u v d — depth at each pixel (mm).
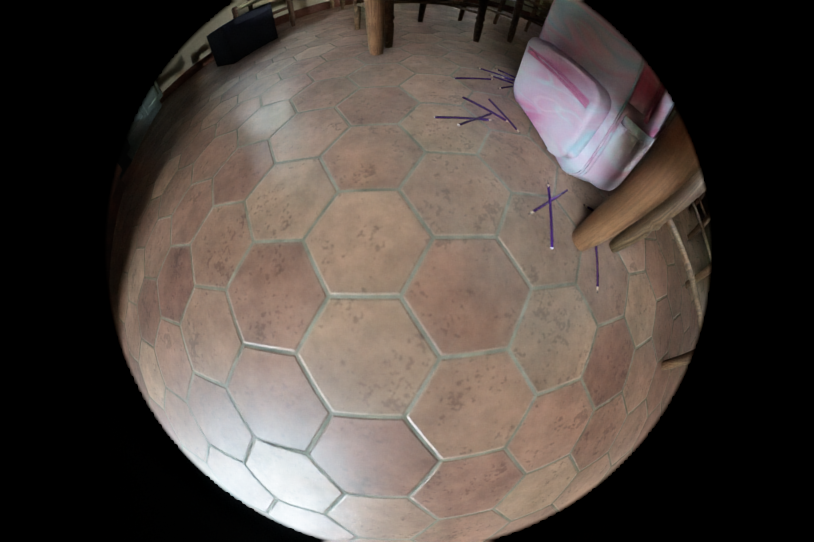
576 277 312
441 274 309
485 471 202
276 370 252
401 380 259
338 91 460
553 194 367
